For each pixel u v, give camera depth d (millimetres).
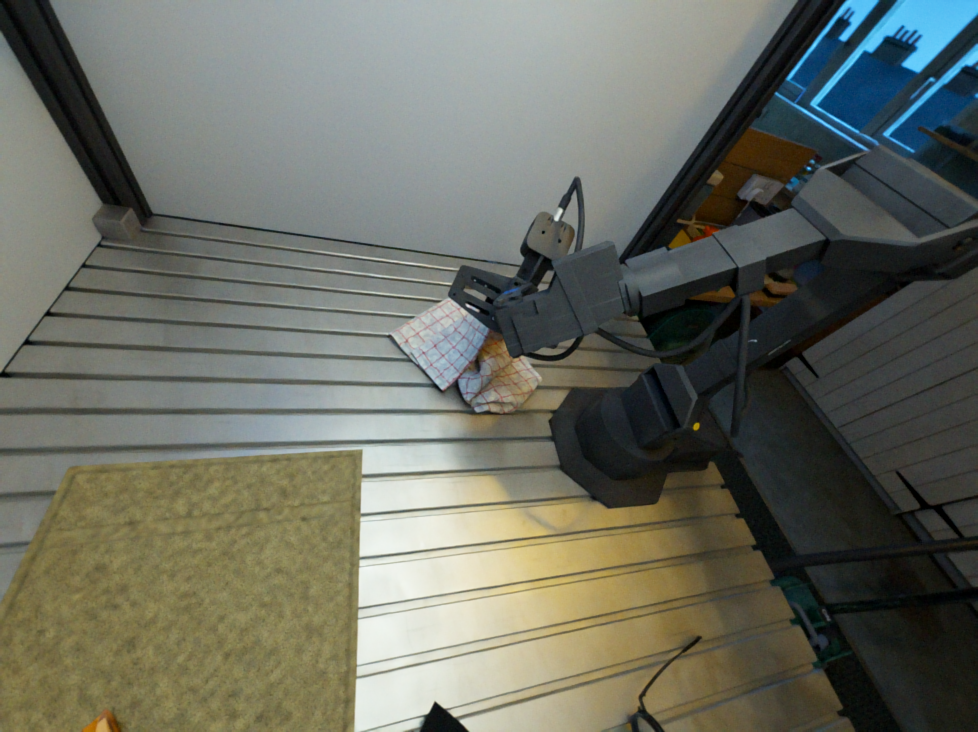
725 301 1219
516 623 409
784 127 2946
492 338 624
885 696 1309
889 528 1818
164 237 589
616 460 516
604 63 533
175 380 472
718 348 419
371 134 564
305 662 339
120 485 378
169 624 328
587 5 478
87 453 400
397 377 557
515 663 387
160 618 329
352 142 569
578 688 390
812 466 1929
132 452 403
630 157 657
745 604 499
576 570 462
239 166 573
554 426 575
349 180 616
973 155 1830
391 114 546
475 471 513
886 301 1900
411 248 746
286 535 393
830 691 462
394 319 624
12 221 417
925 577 1695
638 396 513
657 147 649
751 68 565
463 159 616
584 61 528
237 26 445
